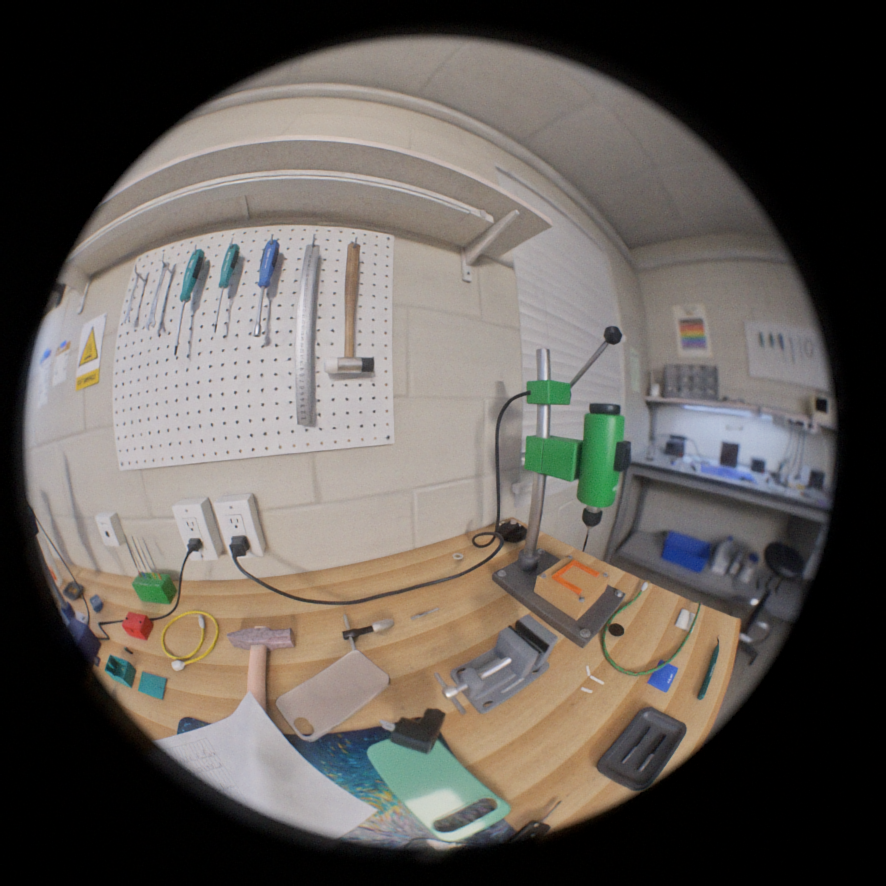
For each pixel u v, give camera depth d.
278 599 0.334
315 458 0.422
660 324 1.187
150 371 0.219
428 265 0.462
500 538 0.402
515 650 0.203
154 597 0.187
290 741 0.087
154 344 0.213
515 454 0.660
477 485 0.608
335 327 0.379
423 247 0.448
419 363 0.490
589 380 0.860
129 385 0.193
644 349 1.263
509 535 0.555
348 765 0.077
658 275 1.047
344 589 0.393
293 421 0.371
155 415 0.237
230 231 0.234
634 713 0.081
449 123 0.370
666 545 1.106
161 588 0.201
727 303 0.579
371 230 0.387
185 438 0.276
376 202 0.306
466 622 0.319
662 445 1.345
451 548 0.545
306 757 0.072
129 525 0.214
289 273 0.319
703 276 0.682
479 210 0.332
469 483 0.595
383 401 0.442
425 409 0.511
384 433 0.452
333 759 0.080
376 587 0.407
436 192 0.288
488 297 0.548
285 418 0.364
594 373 0.887
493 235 0.389
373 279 0.393
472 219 0.347
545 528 0.802
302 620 0.298
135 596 0.161
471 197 0.298
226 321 0.284
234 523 0.317
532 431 0.730
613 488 0.265
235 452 0.328
